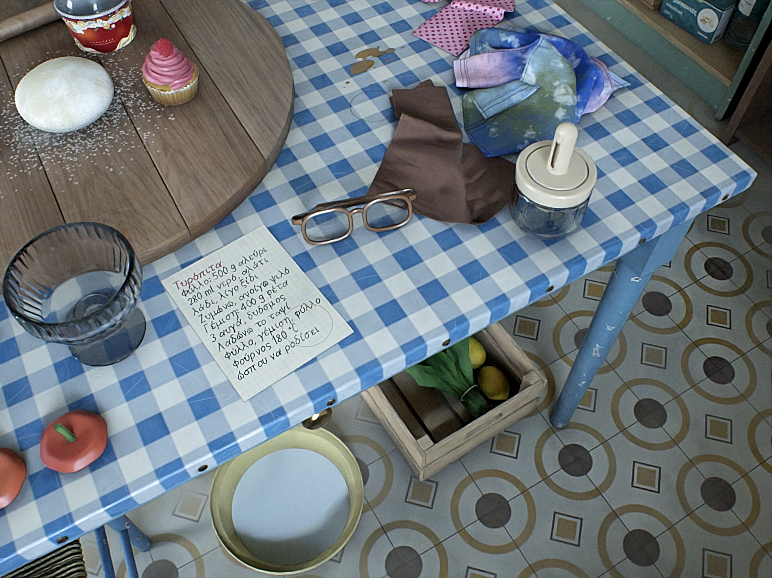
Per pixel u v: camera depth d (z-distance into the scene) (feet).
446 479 4.531
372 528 4.352
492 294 2.345
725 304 5.300
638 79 2.975
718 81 6.361
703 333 5.155
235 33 3.034
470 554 4.263
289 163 2.687
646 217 2.537
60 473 1.991
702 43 6.492
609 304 3.475
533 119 2.753
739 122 6.014
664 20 6.691
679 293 5.357
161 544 4.290
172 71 2.650
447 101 2.838
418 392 4.840
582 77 2.830
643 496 4.464
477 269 2.404
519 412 4.579
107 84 2.675
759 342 5.110
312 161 2.693
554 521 4.376
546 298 5.330
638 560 4.238
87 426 2.020
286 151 2.724
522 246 2.460
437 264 2.415
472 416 4.739
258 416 2.095
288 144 2.745
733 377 4.947
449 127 2.736
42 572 2.798
